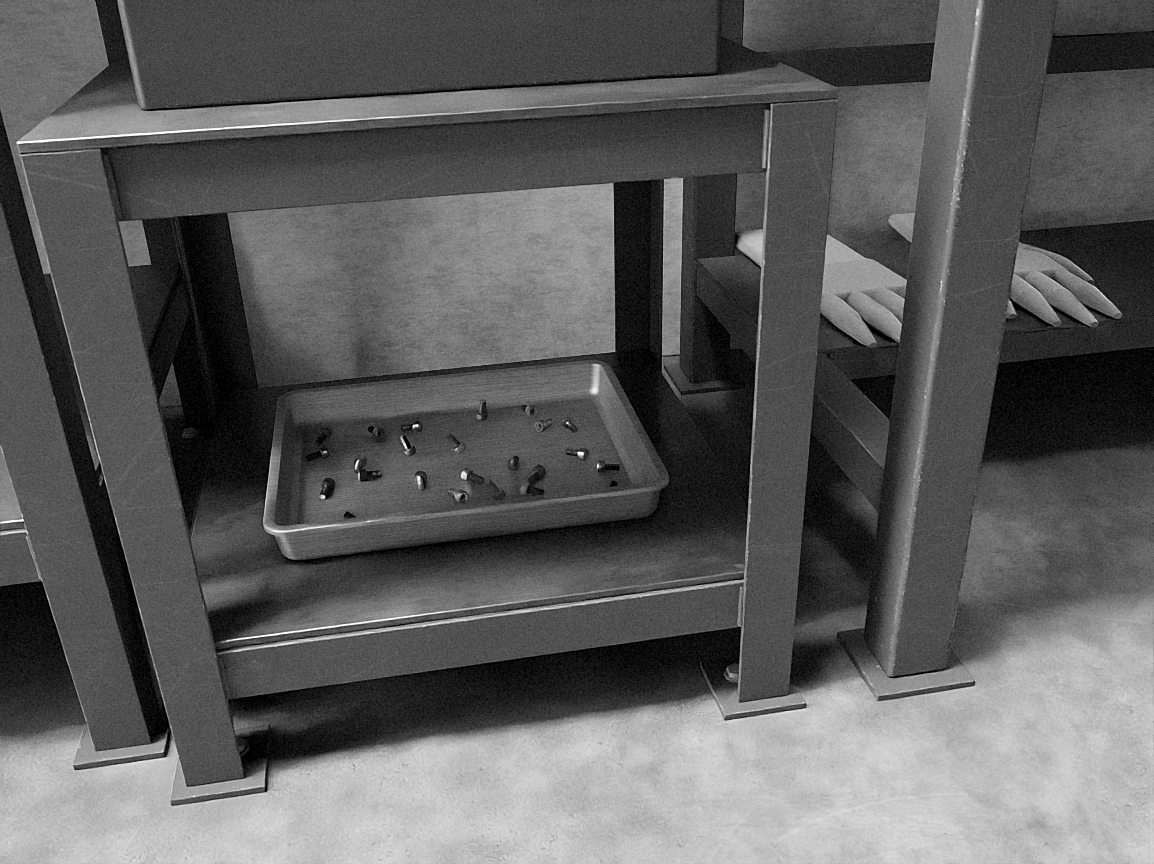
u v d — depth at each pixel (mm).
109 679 764
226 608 749
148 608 686
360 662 741
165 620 693
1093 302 1058
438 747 794
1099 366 1346
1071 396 1274
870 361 1020
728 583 771
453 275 1301
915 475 755
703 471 900
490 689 849
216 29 597
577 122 602
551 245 1307
